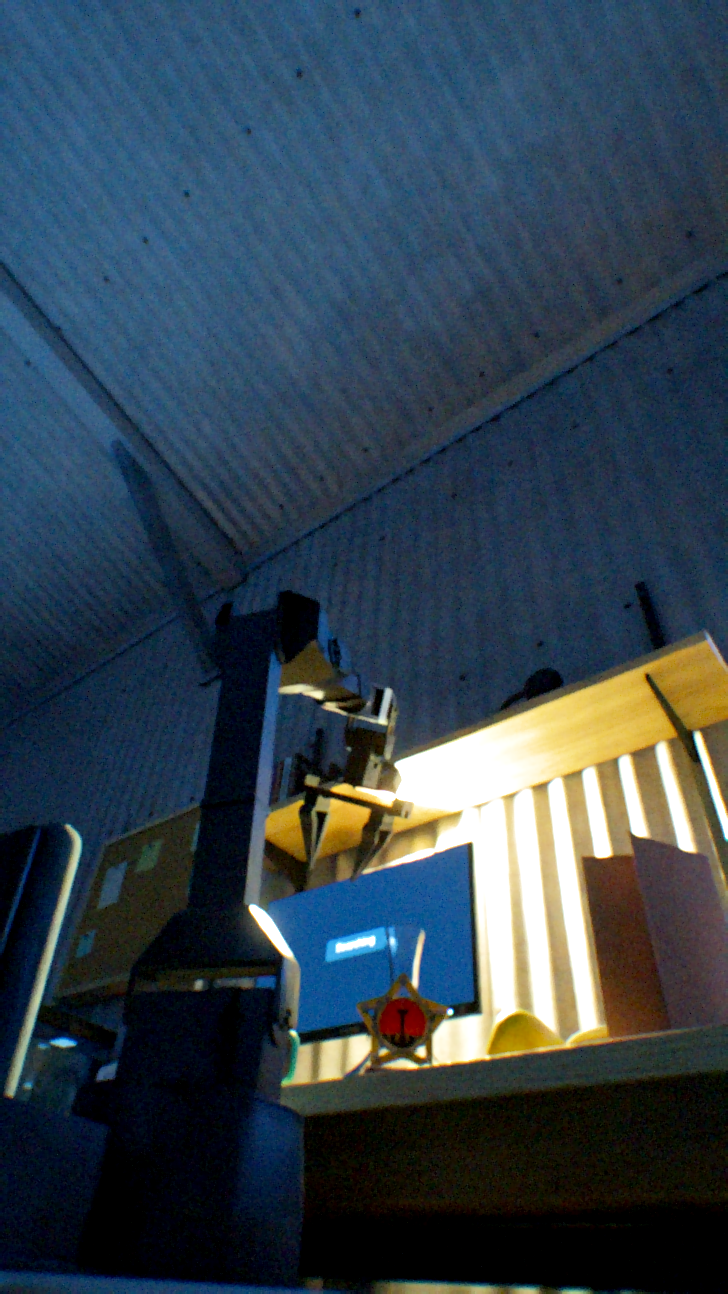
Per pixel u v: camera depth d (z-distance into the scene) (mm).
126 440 2984
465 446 2693
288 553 3136
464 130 2255
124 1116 337
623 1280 925
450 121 2239
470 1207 987
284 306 2660
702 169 2182
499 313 2519
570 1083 537
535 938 1378
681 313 2309
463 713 1853
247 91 2308
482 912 1481
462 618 2089
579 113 2169
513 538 2184
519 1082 560
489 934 1449
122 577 3557
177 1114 336
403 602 2348
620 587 1758
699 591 1597
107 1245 299
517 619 1947
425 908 1357
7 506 3460
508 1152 712
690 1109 552
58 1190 276
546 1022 1265
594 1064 534
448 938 1286
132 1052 407
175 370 2883
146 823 2559
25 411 3148
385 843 886
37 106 2470
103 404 2952
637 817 1381
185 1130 332
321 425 2894
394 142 2301
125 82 2375
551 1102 567
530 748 1479
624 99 2124
